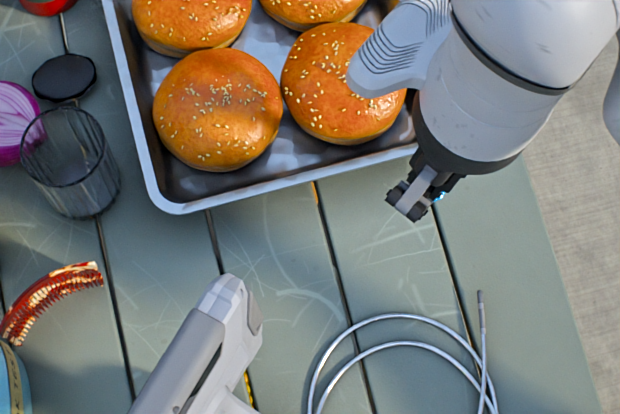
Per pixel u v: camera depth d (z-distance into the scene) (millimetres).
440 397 828
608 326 1479
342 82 848
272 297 851
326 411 824
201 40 875
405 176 883
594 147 1562
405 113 898
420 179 663
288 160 883
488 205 877
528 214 875
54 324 841
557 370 836
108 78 907
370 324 845
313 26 892
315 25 890
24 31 920
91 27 922
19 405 775
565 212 1530
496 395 829
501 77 488
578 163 1554
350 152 886
